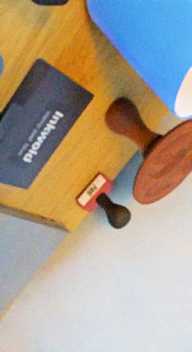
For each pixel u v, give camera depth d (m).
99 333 0.708
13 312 0.755
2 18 0.368
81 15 0.418
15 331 0.755
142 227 0.677
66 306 0.723
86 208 0.627
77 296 0.716
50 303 0.732
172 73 0.374
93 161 0.596
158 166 0.513
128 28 0.383
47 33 0.407
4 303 0.654
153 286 0.677
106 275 0.699
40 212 0.597
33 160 0.485
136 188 0.516
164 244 0.668
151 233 0.673
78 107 0.474
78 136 0.539
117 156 0.626
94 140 0.565
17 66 0.411
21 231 0.555
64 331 0.727
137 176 0.500
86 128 0.538
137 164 0.674
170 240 0.665
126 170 0.680
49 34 0.410
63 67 0.448
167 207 0.664
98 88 0.503
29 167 0.489
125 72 0.514
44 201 0.586
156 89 0.400
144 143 0.528
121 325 0.696
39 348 0.743
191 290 0.659
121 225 0.617
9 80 0.416
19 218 0.534
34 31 0.397
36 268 0.644
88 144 0.563
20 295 0.749
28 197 0.557
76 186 0.610
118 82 0.518
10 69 0.408
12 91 0.427
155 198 0.568
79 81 0.476
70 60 0.448
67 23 0.414
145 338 0.685
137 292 0.685
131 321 0.690
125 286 0.690
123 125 0.536
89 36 0.442
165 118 0.658
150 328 0.682
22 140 0.453
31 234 0.574
